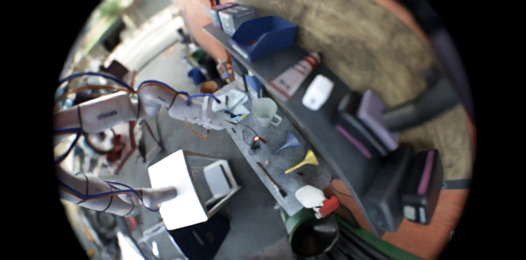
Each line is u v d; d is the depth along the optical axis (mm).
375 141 128
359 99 145
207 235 731
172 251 423
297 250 563
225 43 253
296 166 544
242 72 524
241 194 1346
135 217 1118
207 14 576
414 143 115
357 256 387
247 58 225
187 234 572
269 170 568
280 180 554
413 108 65
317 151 558
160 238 444
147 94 172
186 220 460
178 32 1811
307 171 564
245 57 228
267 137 613
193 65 1973
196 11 689
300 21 185
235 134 619
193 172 1412
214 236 789
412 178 83
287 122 635
